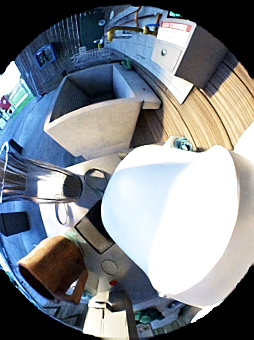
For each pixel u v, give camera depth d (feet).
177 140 0.622
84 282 0.244
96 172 0.761
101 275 0.537
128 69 1.271
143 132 2.256
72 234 0.618
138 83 1.173
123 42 0.917
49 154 3.537
